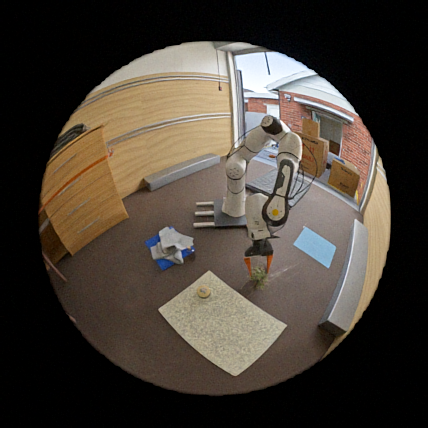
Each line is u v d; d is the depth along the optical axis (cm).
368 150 145.3
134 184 141.2
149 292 64.0
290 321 47.6
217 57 98.0
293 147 50.0
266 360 34.2
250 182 134.0
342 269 59.4
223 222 96.7
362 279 40.7
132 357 32.5
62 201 57.0
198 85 120.8
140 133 114.9
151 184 136.4
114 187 89.6
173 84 103.1
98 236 95.3
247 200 61.8
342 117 160.1
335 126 446.2
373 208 62.9
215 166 175.4
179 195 129.8
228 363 35.7
